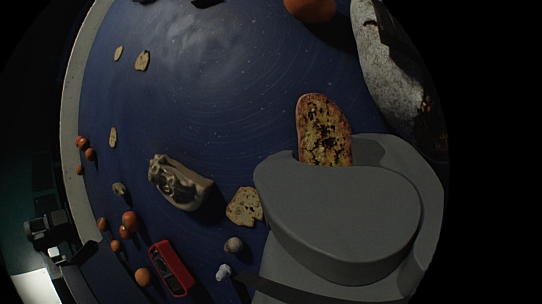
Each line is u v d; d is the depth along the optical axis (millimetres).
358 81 124
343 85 136
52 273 470
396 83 60
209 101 236
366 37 70
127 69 361
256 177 76
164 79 284
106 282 470
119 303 429
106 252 538
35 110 1362
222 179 243
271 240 51
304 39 147
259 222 219
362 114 130
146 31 306
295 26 147
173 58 265
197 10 220
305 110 153
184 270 301
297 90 167
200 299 323
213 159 247
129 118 369
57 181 1122
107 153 476
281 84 176
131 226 364
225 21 197
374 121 122
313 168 61
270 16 160
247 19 179
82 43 559
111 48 428
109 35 449
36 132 1137
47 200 784
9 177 579
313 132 153
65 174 690
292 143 182
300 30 146
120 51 377
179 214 307
